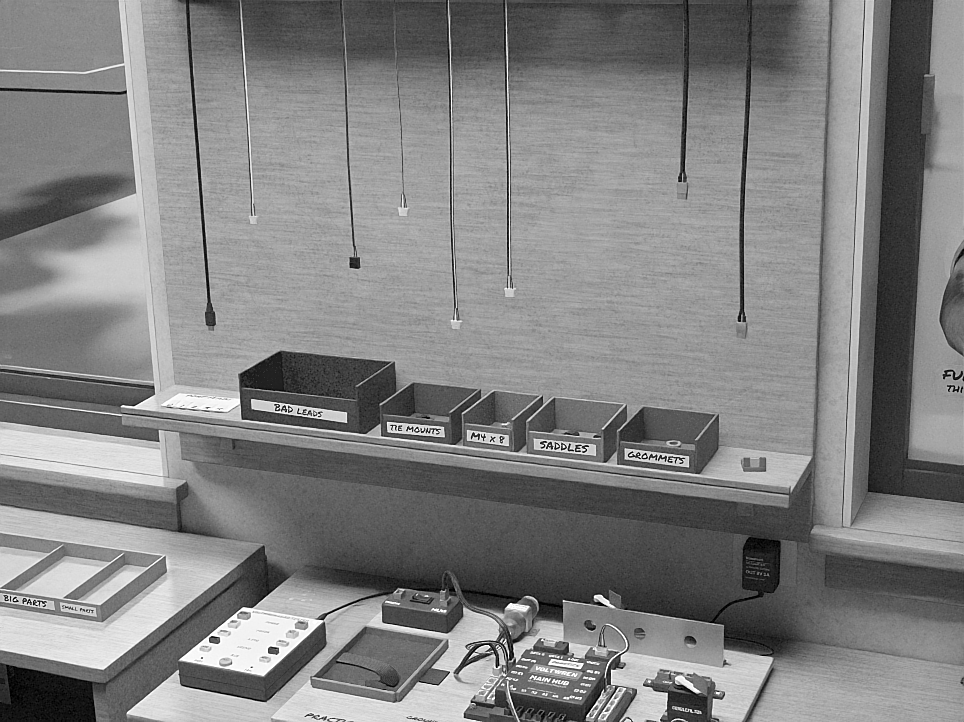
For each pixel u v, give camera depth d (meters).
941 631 1.707
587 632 1.733
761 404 1.694
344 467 1.920
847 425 1.681
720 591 1.793
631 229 1.694
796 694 1.657
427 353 1.832
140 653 1.772
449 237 1.778
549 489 1.822
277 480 1.982
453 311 1.803
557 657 1.650
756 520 1.735
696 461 1.636
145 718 1.652
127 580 1.911
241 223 1.877
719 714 1.593
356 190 1.806
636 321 1.722
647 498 1.778
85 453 2.135
